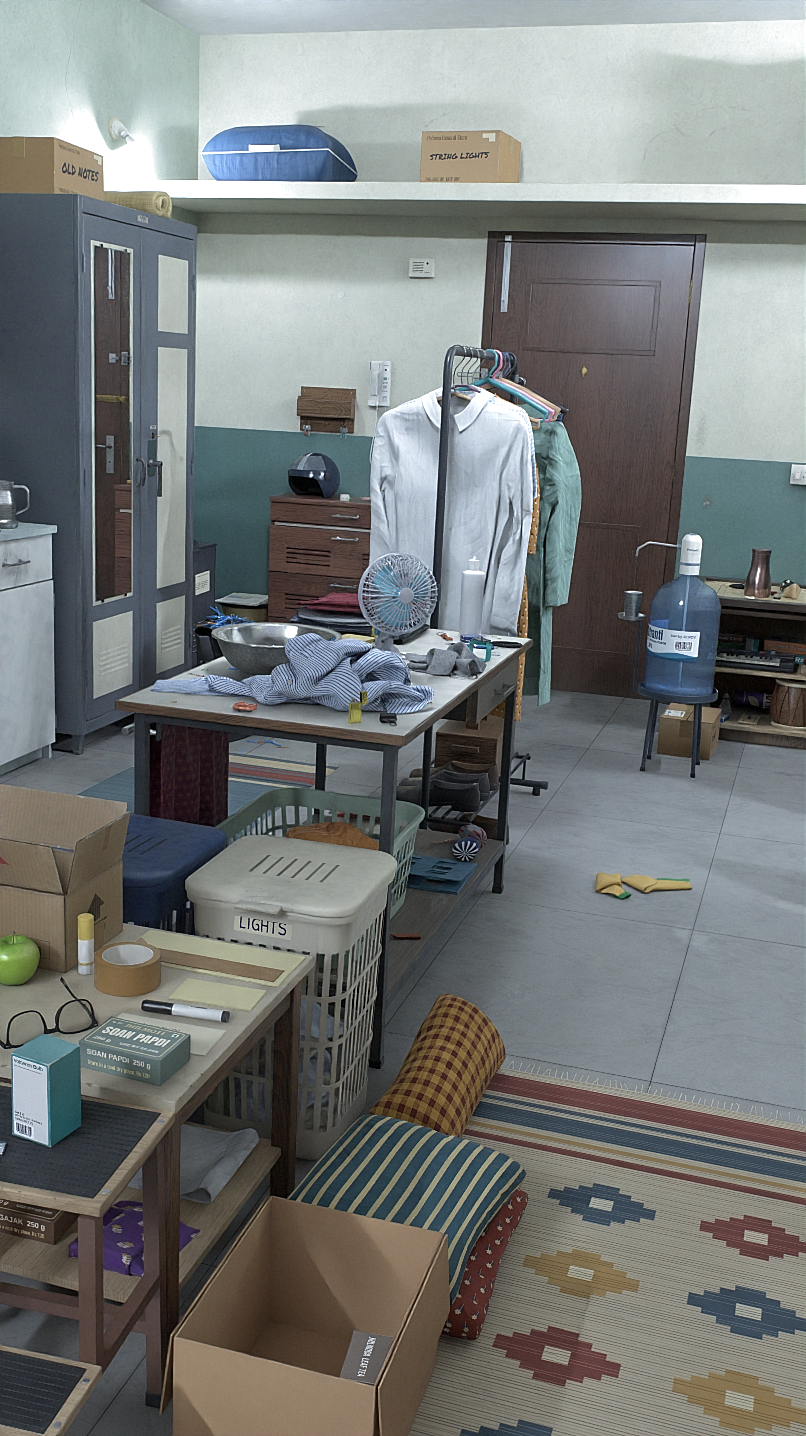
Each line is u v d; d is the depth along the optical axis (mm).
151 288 5200
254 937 2467
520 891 3978
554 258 6195
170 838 2717
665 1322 2156
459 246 6311
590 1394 1994
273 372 6705
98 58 5650
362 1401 1687
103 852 2259
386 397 6540
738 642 6038
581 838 4474
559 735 5787
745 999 3337
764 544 6188
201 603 6423
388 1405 1714
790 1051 3082
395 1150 2297
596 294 6174
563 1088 2862
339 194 5874
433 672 3280
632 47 5915
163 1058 1870
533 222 6191
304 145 5943
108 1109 1825
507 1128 2697
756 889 4087
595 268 6152
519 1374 2027
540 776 5164
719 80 5841
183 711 2837
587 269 6163
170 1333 1947
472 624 3752
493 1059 2800
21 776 4847
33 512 4951
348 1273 2047
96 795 4661
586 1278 2254
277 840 2731
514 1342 2095
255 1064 2538
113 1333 1752
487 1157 2304
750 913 3895
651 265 6078
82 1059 1909
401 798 4238
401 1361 1767
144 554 5391
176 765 3268
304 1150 2555
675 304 6083
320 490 6656
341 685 2835
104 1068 1899
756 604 5590
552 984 3368
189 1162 2287
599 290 6166
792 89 5765
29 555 4773
